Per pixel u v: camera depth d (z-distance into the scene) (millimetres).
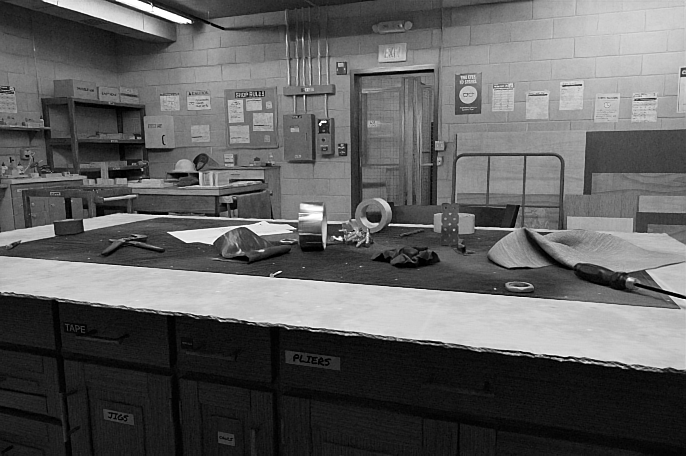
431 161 8524
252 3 5842
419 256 1040
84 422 1130
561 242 1142
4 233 1500
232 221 1690
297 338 921
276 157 6448
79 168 5988
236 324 960
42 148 6048
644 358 557
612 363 550
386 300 784
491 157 5287
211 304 774
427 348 842
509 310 728
